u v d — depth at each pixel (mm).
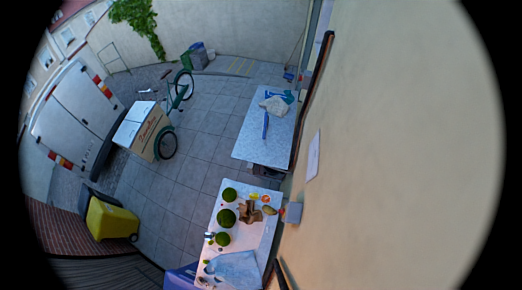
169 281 642
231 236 757
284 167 1007
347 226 215
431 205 62
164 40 3094
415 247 59
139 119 1460
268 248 739
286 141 1109
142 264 1069
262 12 2280
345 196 264
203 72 3201
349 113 326
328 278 184
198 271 629
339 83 418
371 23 183
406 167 117
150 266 1146
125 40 2799
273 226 811
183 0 1953
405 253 68
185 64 3056
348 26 316
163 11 2145
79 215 736
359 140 259
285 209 601
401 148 132
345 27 343
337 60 444
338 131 386
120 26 2156
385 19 131
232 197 841
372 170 194
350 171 272
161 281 963
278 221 1169
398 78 137
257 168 1607
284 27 2531
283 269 500
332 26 500
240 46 3234
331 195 337
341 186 296
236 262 681
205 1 2057
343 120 360
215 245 736
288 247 572
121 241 1174
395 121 150
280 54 3237
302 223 504
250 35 2891
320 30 942
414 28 71
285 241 673
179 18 2443
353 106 305
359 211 197
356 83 293
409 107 119
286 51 3114
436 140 71
